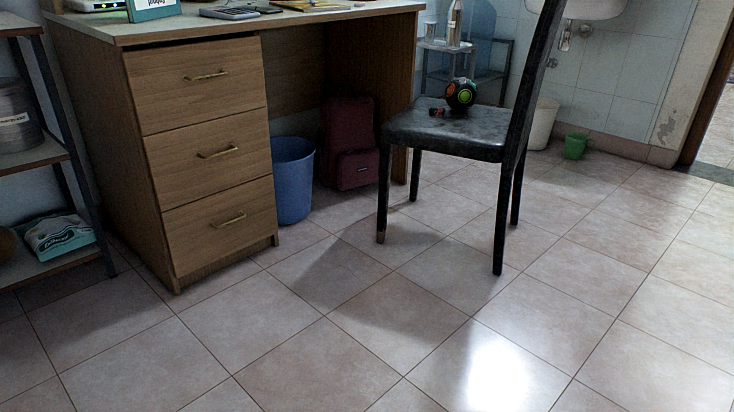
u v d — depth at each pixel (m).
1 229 1.283
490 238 1.704
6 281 1.255
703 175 2.221
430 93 2.869
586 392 1.121
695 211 1.912
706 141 2.619
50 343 1.222
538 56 1.154
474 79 2.547
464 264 1.562
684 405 1.095
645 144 2.305
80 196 1.615
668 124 2.212
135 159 1.206
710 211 1.915
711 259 1.616
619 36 2.223
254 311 1.343
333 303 1.380
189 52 1.138
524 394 1.113
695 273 1.544
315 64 2.117
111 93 1.157
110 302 1.364
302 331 1.278
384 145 1.460
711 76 2.128
